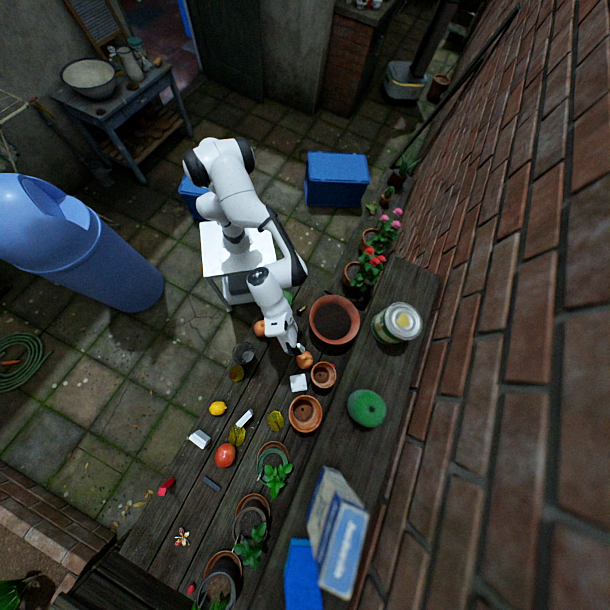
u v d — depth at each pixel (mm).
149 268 1733
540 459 268
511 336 376
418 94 2945
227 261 1269
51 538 1186
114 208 2157
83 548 1215
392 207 1842
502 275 460
